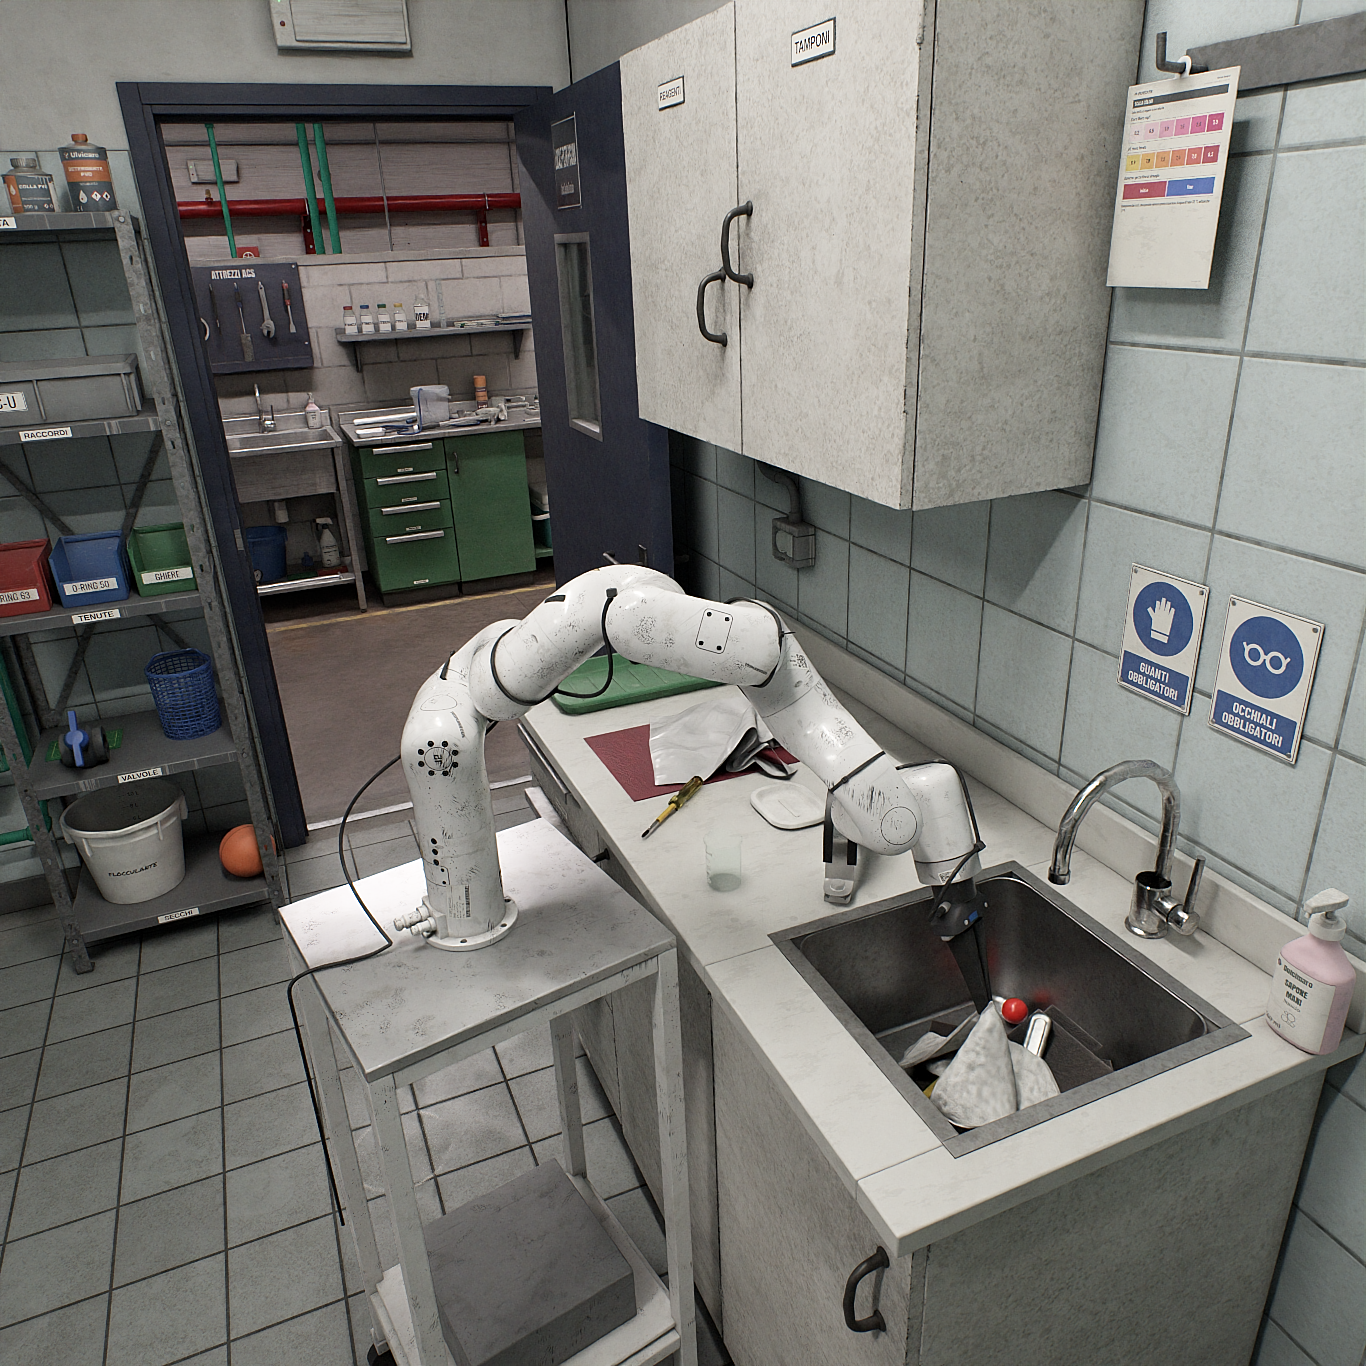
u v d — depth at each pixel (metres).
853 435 1.353
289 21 2.562
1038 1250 1.091
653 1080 1.795
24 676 2.866
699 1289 1.775
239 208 7.538
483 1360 1.453
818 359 1.397
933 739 1.822
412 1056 1.150
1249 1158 1.200
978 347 1.250
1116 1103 1.083
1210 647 1.265
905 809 1.153
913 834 1.157
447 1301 1.536
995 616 1.631
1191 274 1.147
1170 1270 1.220
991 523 1.597
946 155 1.147
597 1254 1.598
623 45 2.531
